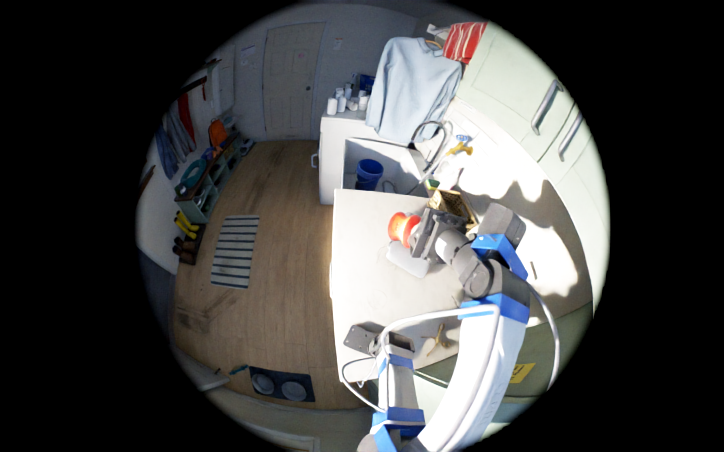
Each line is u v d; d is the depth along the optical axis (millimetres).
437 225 264
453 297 507
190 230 1043
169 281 645
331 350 1009
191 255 905
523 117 163
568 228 225
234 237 1247
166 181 553
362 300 460
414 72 602
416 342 416
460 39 223
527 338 235
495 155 528
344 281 479
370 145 1088
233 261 1131
